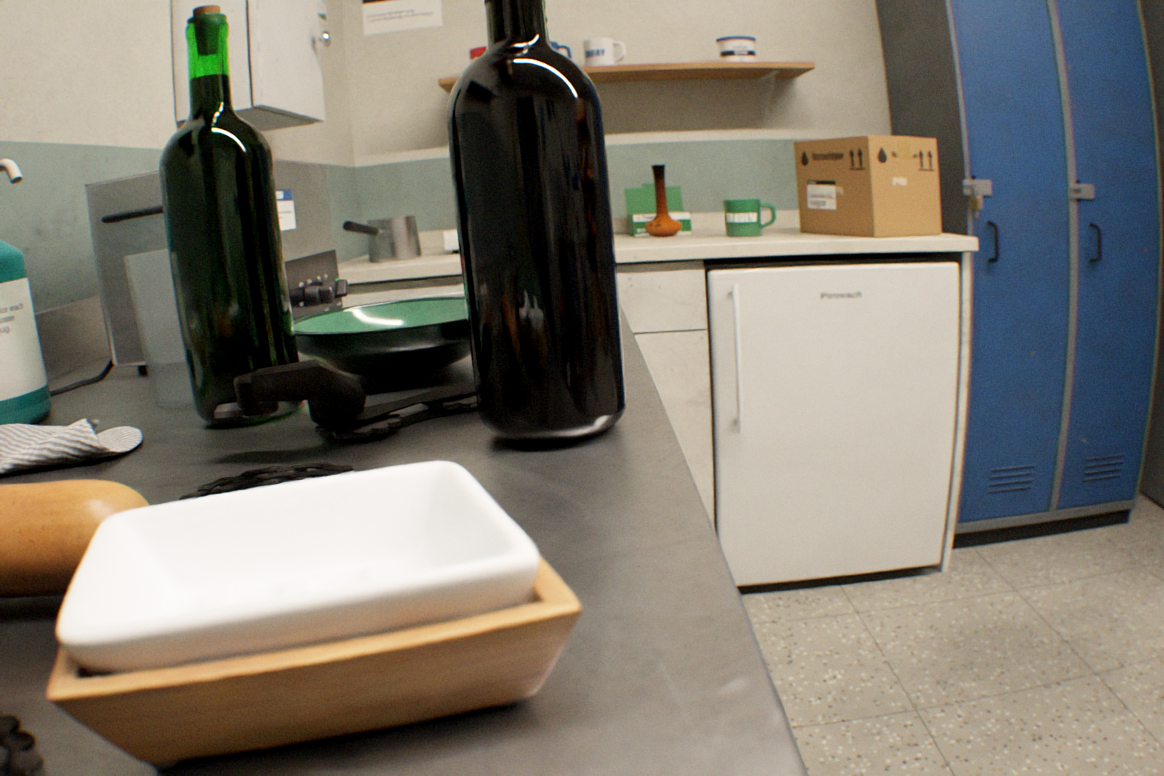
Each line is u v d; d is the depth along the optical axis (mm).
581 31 1986
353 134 2077
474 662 182
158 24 985
